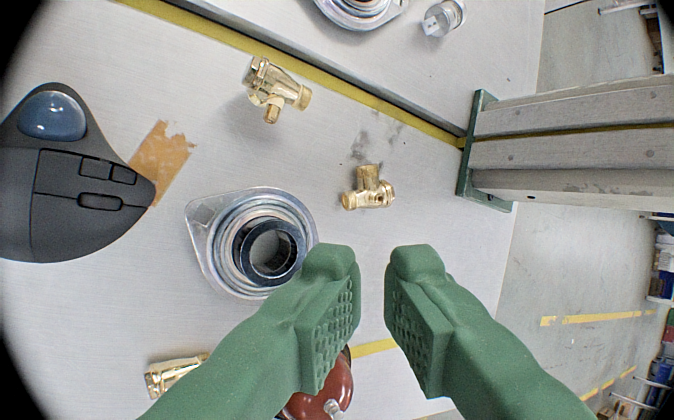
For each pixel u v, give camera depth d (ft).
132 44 0.587
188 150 0.664
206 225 0.667
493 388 0.197
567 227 6.994
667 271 13.114
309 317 0.264
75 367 0.569
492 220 1.244
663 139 0.616
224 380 0.202
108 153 0.533
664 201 0.674
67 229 0.478
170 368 0.622
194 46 0.650
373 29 0.883
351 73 0.864
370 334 0.964
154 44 0.608
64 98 0.459
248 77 0.614
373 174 0.839
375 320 0.969
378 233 0.949
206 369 0.212
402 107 1.014
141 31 0.592
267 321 0.268
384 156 0.938
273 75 0.623
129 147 0.604
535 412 0.170
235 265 0.682
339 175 0.863
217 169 0.698
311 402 0.697
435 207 1.068
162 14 0.641
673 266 15.897
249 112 0.725
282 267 0.707
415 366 0.279
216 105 0.686
